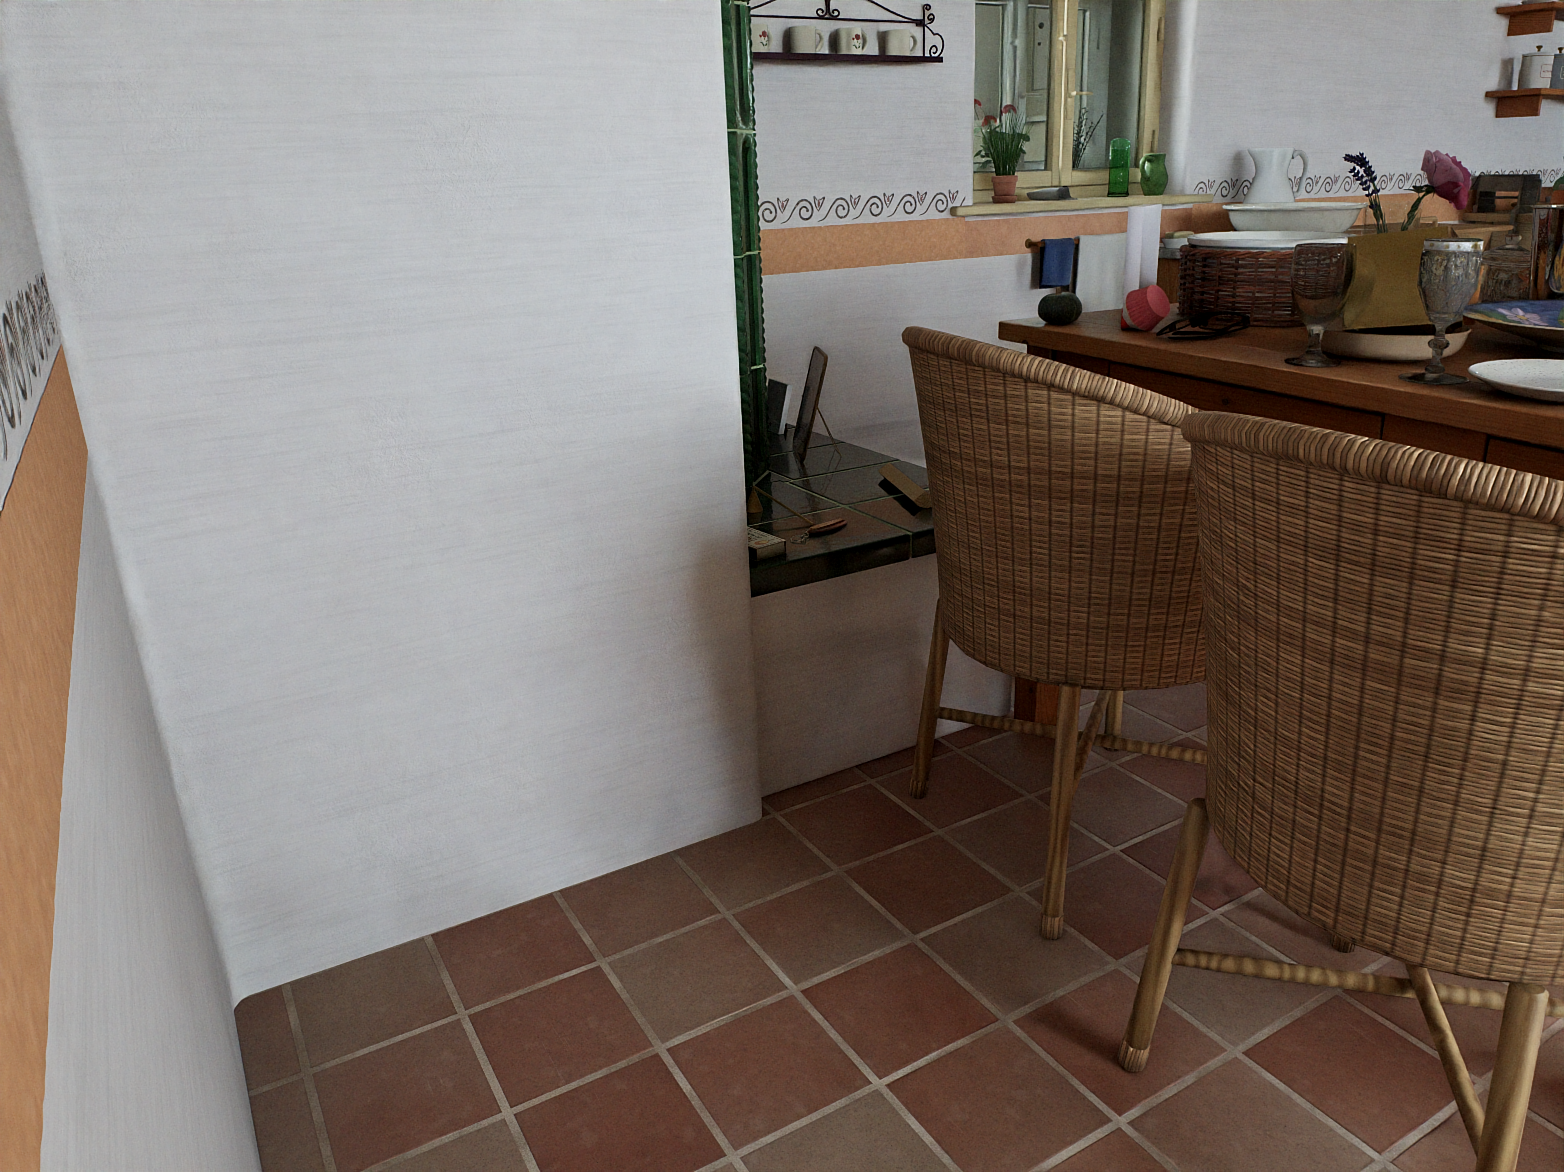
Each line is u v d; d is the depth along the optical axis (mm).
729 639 1746
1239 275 1759
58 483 806
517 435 1482
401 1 1267
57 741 523
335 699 1455
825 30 2877
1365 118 4055
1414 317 1369
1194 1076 1311
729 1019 1435
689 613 1696
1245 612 988
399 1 1266
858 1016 1429
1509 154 4588
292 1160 1238
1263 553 939
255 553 1354
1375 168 4162
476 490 1474
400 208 1329
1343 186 4095
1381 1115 1240
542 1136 1263
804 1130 1259
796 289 3047
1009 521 1439
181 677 1349
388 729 1503
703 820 1819
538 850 1676
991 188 3429
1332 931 1002
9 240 844
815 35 2790
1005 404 1368
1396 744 886
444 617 1500
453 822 1591
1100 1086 1302
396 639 1475
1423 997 1147
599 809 1711
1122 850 1754
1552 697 803
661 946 1576
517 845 1655
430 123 1320
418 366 1392
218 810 1416
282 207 1265
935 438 1519
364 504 1405
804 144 2938
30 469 658
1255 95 3733
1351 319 1416
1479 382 1283
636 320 1522
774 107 2866
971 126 3189
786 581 1820
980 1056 1355
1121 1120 1255
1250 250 1754
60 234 1163
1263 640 971
